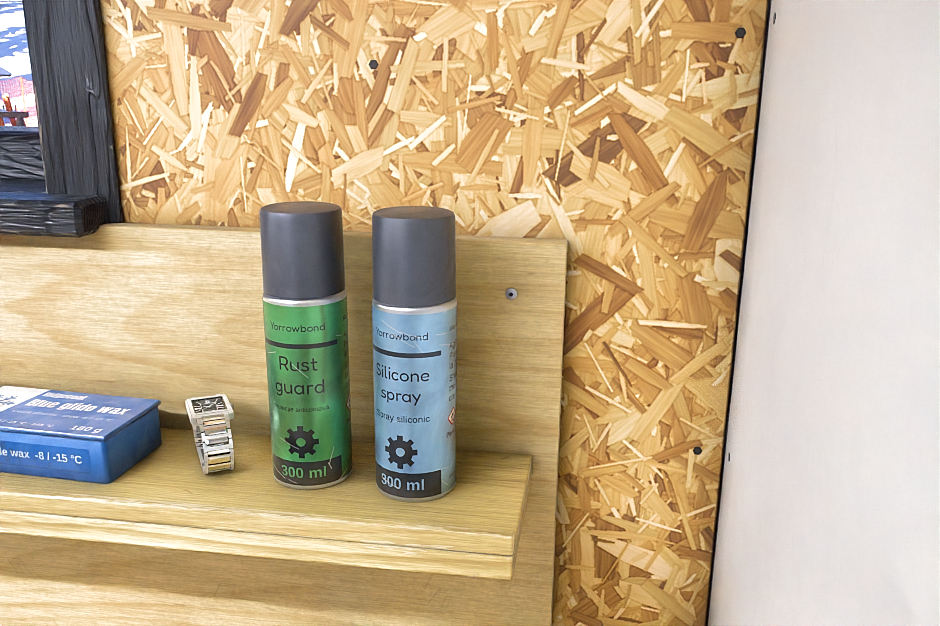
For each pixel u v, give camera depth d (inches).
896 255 12.05
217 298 26.21
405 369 21.91
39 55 25.45
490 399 25.78
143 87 25.52
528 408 25.67
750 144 23.38
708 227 24.17
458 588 27.79
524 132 24.21
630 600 27.85
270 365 23.01
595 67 23.44
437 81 24.18
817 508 15.43
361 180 25.31
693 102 23.31
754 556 20.77
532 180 24.55
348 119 24.86
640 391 25.82
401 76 24.29
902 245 11.84
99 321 27.05
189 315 26.52
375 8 23.88
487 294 24.88
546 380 25.34
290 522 21.12
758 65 22.80
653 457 26.35
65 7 24.92
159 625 30.05
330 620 28.89
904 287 11.68
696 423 25.83
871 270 13.10
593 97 23.66
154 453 25.81
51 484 23.80
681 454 26.18
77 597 30.25
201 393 27.22
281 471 23.70
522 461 25.54
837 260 14.97
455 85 24.13
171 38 24.98
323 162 25.33
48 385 27.99
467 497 23.32
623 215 24.44
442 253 21.42
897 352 11.82
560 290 24.52
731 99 23.14
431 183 25.02
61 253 26.59
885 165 12.71
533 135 24.19
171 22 24.85
